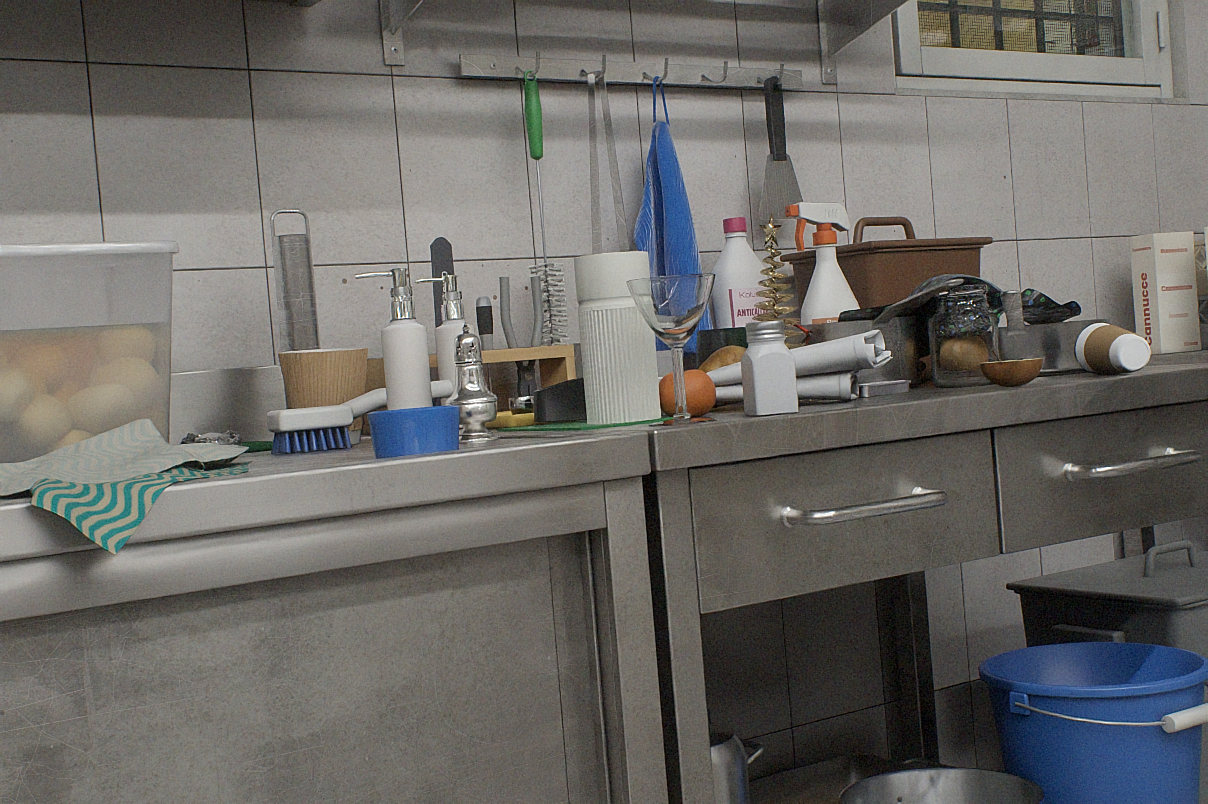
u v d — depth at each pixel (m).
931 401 1.685
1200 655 2.083
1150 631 2.299
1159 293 2.790
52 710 1.205
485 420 1.605
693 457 1.503
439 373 1.914
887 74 2.629
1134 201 2.982
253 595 1.296
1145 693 1.940
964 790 2.050
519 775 1.435
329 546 1.303
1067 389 1.808
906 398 1.737
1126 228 2.967
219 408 1.940
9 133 1.833
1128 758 1.959
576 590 1.490
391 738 1.363
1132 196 2.979
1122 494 1.910
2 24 1.832
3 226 1.826
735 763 1.703
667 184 2.268
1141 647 2.180
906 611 2.547
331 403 1.788
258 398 1.968
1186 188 3.072
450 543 1.367
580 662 1.491
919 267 2.333
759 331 1.585
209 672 1.274
